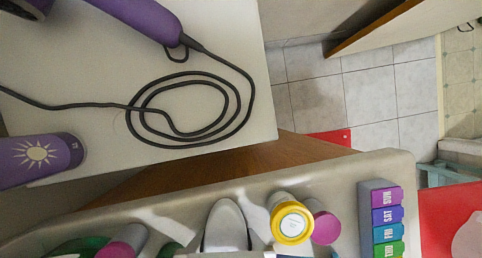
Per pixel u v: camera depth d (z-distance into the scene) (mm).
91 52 196
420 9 553
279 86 1019
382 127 1106
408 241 237
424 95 1109
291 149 377
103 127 205
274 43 912
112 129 207
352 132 1091
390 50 1057
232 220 179
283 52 1002
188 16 201
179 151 216
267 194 212
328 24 814
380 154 229
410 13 569
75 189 272
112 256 161
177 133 208
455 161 1072
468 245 374
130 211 199
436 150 1159
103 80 200
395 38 890
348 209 224
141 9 164
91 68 198
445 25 864
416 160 1153
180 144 216
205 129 211
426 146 1149
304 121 1056
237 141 222
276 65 1005
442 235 393
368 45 905
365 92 1071
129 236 178
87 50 195
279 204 173
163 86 207
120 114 206
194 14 201
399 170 225
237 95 210
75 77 197
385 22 615
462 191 386
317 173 214
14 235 188
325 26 831
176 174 346
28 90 194
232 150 480
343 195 221
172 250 194
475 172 966
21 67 191
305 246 224
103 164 210
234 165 335
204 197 204
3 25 186
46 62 193
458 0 553
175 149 216
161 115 210
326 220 177
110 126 206
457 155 1062
